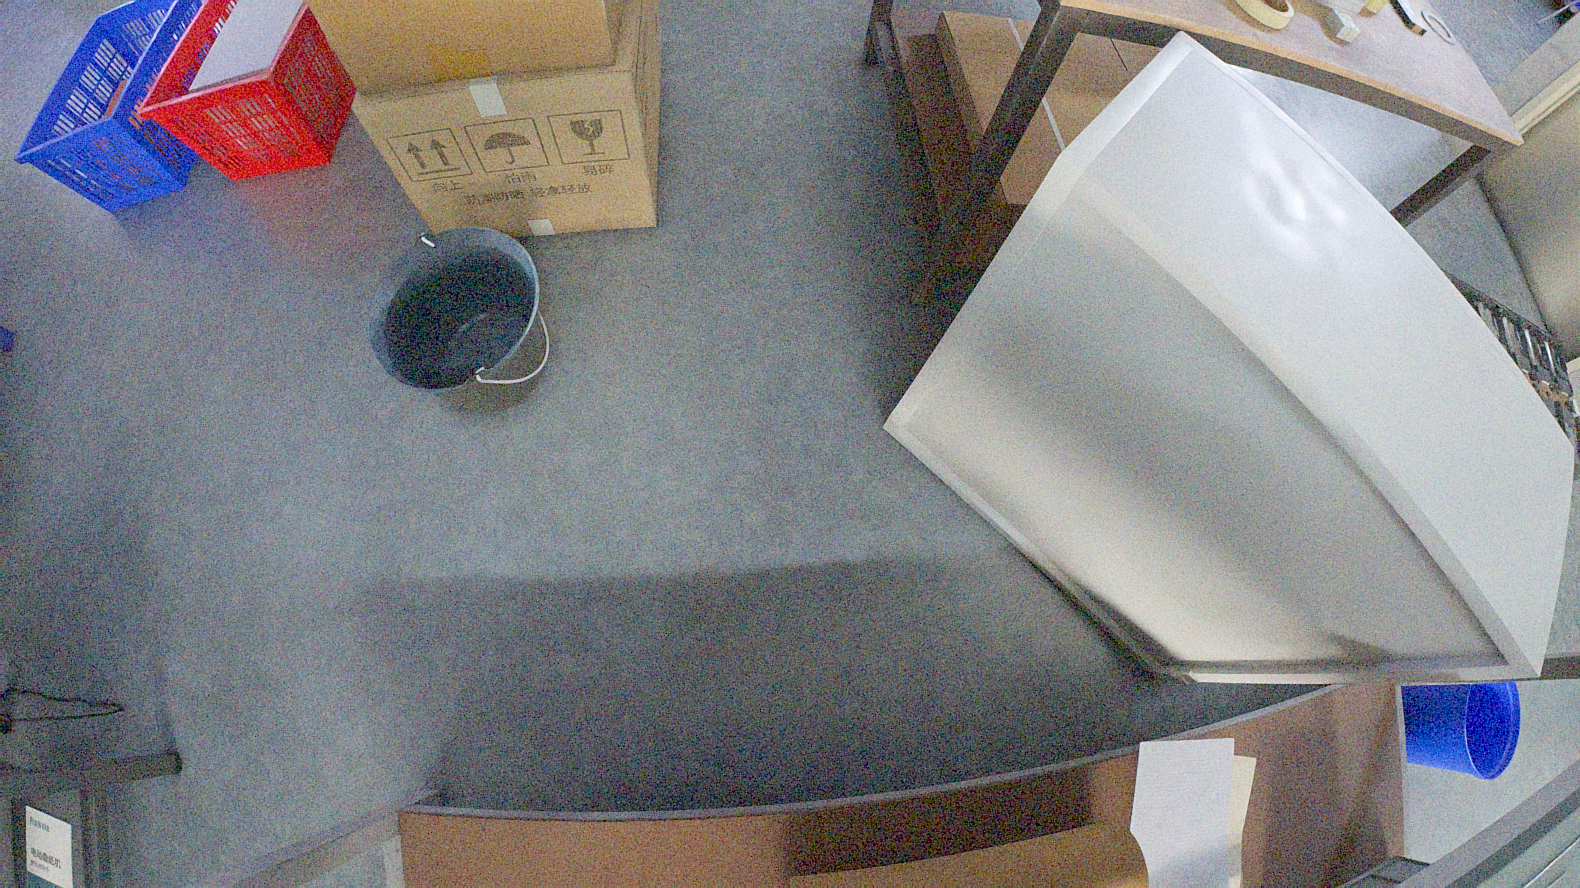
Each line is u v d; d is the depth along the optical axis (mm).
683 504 1166
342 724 995
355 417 1178
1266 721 921
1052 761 1052
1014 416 900
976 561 1162
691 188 1382
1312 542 590
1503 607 401
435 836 810
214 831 893
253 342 1215
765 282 1316
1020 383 833
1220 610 820
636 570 1124
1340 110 1736
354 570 1085
